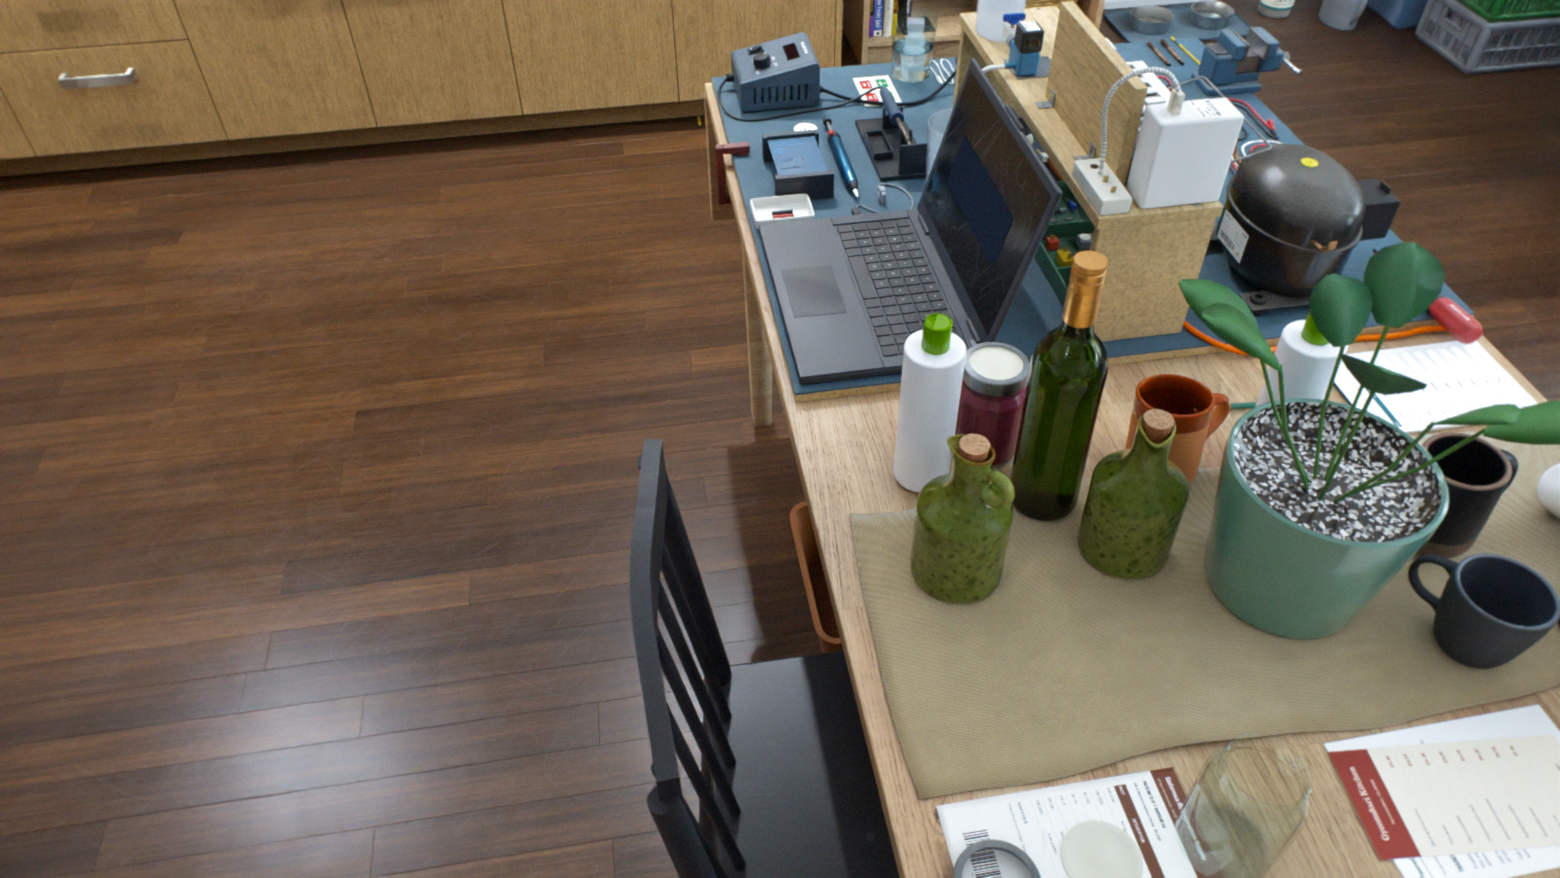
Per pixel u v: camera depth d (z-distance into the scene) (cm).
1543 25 344.2
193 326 263.7
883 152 167.3
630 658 195.1
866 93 181.4
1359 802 94.8
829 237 151.8
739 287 273.7
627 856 169.2
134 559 212.0
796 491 223.9
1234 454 104.3
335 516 219.7
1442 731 99.8
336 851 170.0
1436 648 105.9
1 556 212.7
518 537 215.5
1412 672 104.0
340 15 288.7
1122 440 127.1
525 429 237.4
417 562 211.1
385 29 293.1
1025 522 117.8
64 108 293.2
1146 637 107.1
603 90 315.0
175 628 200.3
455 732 184.7
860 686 103.6
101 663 195.0
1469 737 99.3
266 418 240.4
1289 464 105.0
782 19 309.5
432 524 218.0
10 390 247.5
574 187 307.6
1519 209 297.0
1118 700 102.0
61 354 256.4
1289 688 102.8
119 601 204.8
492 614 202.2
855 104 182.3
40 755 182.1
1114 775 96.9
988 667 104.7
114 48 284.9
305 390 246.9
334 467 229.5
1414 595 110.6
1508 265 278.6
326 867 168.2
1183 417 114.2
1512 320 262.6
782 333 139.2
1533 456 124.5
